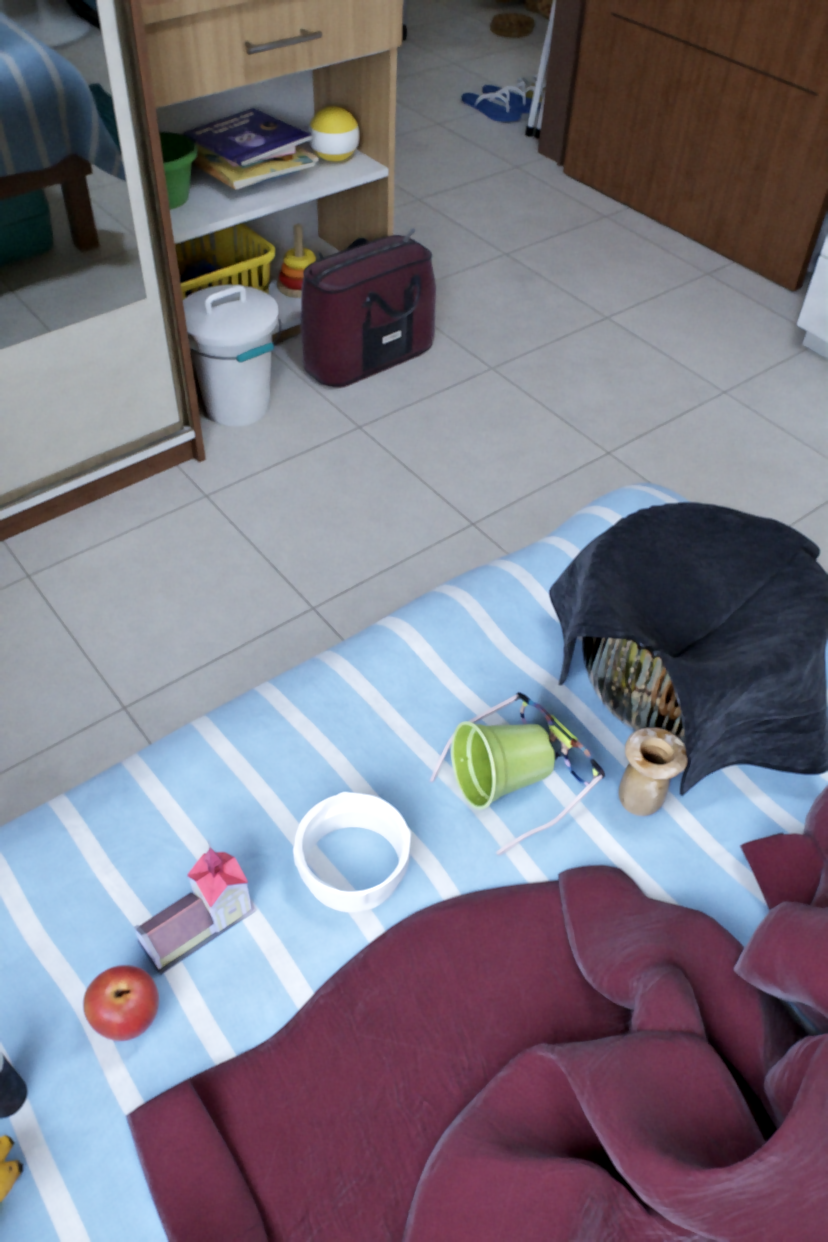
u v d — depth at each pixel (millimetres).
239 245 2515
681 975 938
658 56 2788
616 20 2835
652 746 1087
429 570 2061
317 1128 890
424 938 1010
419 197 3123
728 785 1148
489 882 1060
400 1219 845
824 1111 778
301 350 2558
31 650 1891
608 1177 819
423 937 1011
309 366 2450
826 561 2115
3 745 1750
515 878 1064
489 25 4164
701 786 1146
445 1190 834
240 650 1908
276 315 2202
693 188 2906
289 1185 859
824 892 988
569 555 1363
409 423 2375
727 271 2889
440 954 1000
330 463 2271
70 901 1026
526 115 3563
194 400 2144
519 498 2214
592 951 984
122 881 1045
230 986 978
